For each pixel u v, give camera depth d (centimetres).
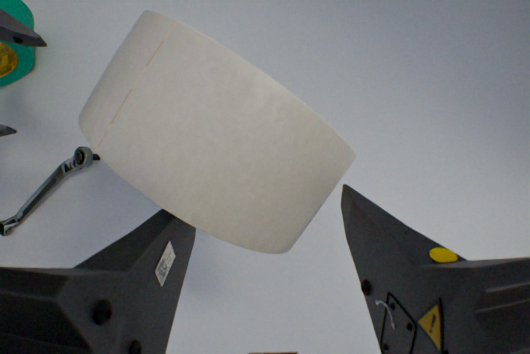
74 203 26.8
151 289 8.4
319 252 25.3
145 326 7.9
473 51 26.7
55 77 28.6
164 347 9.1
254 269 25.4
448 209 25.1
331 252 25.2
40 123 28.0
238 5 28.3
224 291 25.2
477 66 26.5
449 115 26.0
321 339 24.4
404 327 7.8
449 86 26.4
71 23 29.3
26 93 28.6
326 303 24.7
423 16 27.3
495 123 25.7
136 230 9.0
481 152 25.5
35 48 29.3
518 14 27.0
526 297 5.0
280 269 25.3
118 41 28.6
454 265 6.2
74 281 5.2
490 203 24.9
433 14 27.3
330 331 24.4
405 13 27.4
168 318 9.5
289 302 24.9
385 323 8.9
